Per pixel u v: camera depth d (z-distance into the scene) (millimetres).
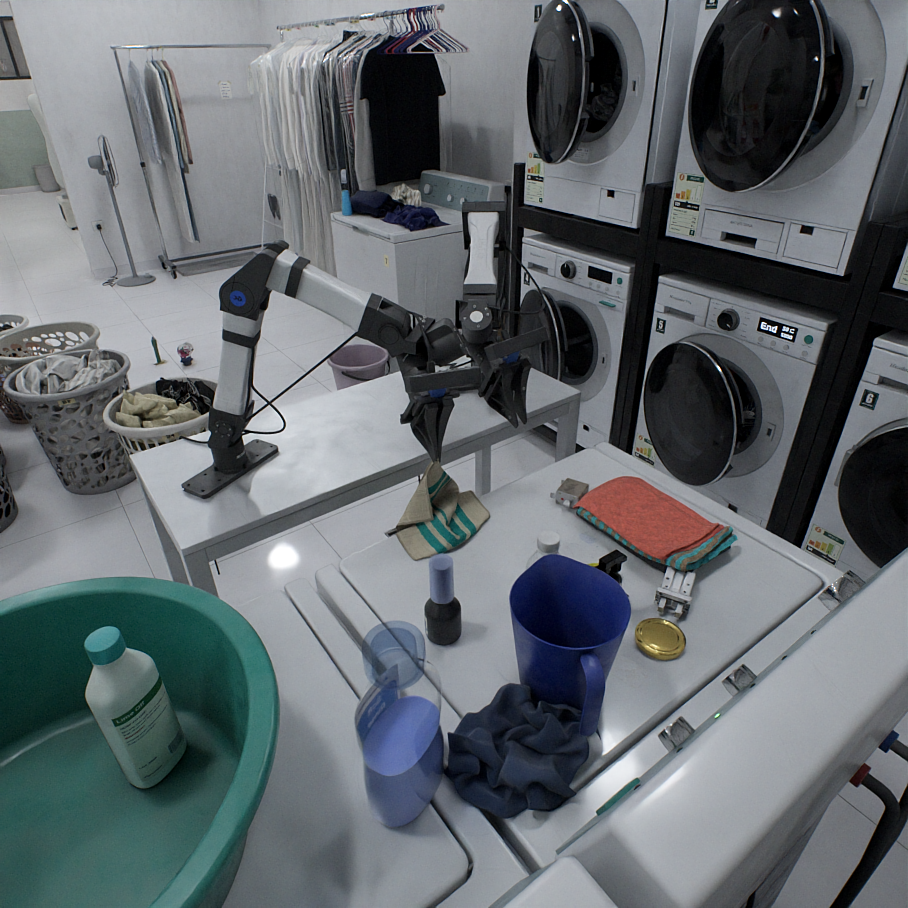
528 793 680
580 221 2393
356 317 1048
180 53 5346
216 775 723
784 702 617
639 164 2112
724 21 1646
